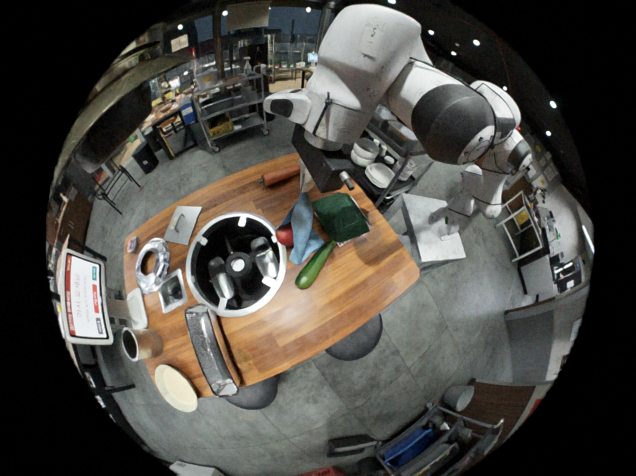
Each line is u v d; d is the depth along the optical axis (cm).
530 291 129.7
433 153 12.6
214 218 54.6
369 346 67.4
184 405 23.3
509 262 167.7
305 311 46.6
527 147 11.3
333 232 55.0
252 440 55.8
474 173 43.5
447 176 214.7
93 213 96.2
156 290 39.4
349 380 93.0
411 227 72.8
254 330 42.1
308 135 18.4
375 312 48.8
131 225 111.4
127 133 5.4
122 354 52.0
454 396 69.7
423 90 8.9
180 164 154.3
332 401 84.1
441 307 123.6
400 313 118.4
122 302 27.2
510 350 98.9
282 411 76.0
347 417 77.6
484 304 129.3
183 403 23.9
